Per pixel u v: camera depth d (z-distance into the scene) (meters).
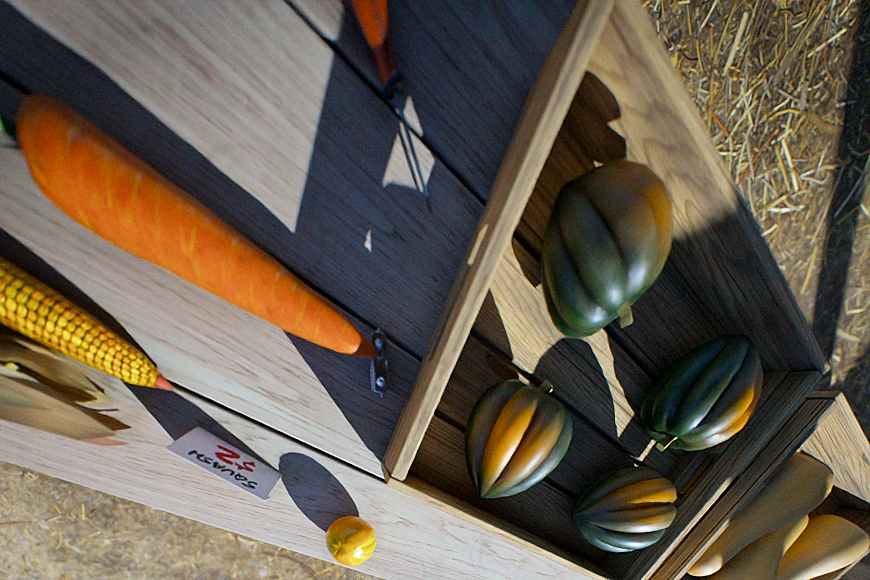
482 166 0.285
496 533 0.377
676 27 0.718
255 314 0.272
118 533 0.964
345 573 1.227
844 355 1.276
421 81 0.253
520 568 0.542
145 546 1.001
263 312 0.265
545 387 0.328
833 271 1.090
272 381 0.327
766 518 0.479
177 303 0.282
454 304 0.302
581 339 0.369
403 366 0.349
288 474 0.377
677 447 0.417
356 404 0.357
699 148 0.243
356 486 0.403
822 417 0.409
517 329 0.348
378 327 0.297
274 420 0.345
